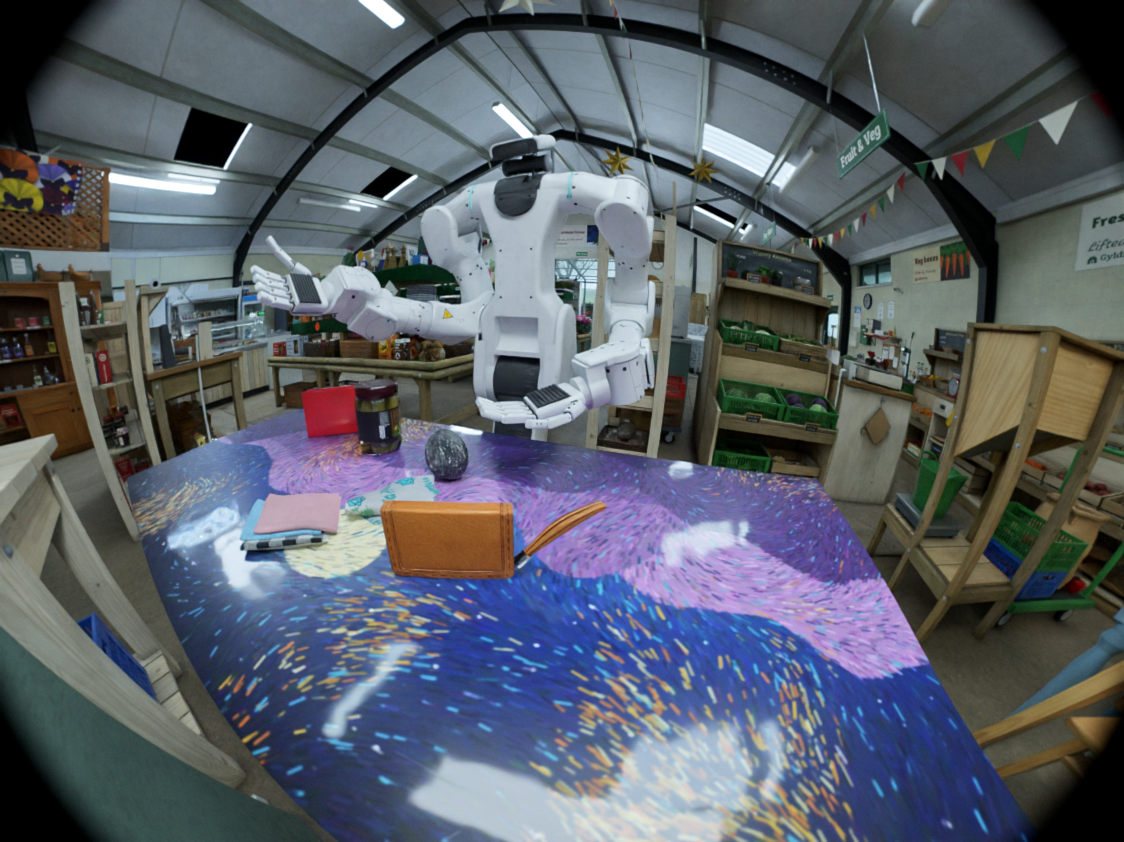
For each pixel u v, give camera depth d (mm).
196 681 419
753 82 2083
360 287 552
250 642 177
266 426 720
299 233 5839
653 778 135
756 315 2300
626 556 398
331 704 158
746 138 3415
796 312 2180
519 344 807
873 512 1712
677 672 232
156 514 266
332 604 265
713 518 478
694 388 5557
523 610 308
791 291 1922
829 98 1452
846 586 294
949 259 1924
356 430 729
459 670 228
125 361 2219
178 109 1161
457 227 744
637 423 2526
